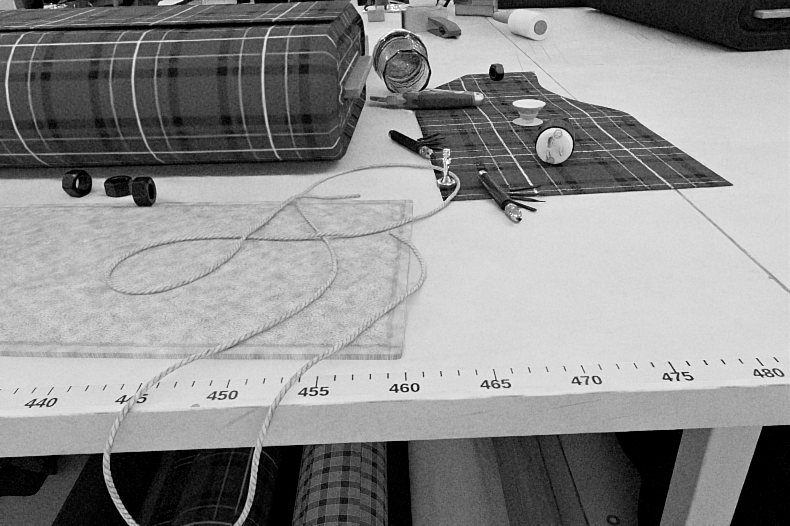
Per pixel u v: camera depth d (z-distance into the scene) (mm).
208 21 629
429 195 581
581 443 1105
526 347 370
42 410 336
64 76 592
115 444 344
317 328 388
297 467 889
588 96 879
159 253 486
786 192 558
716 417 343
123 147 620
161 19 657
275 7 712
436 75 1034
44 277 458
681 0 1192
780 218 512
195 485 747
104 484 919
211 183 629
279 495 850
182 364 350
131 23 636
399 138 711
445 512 698
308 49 581
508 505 819
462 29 1462
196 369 362
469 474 740
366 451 795
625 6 1419
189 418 336
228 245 494
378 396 336
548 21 1283
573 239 492
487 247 485
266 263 465
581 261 460
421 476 769
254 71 581
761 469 924
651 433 1037
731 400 338
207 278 448
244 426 339
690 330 379
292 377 337
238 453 783
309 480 754
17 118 603
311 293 425
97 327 397
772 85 898
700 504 524
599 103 844
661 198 556
